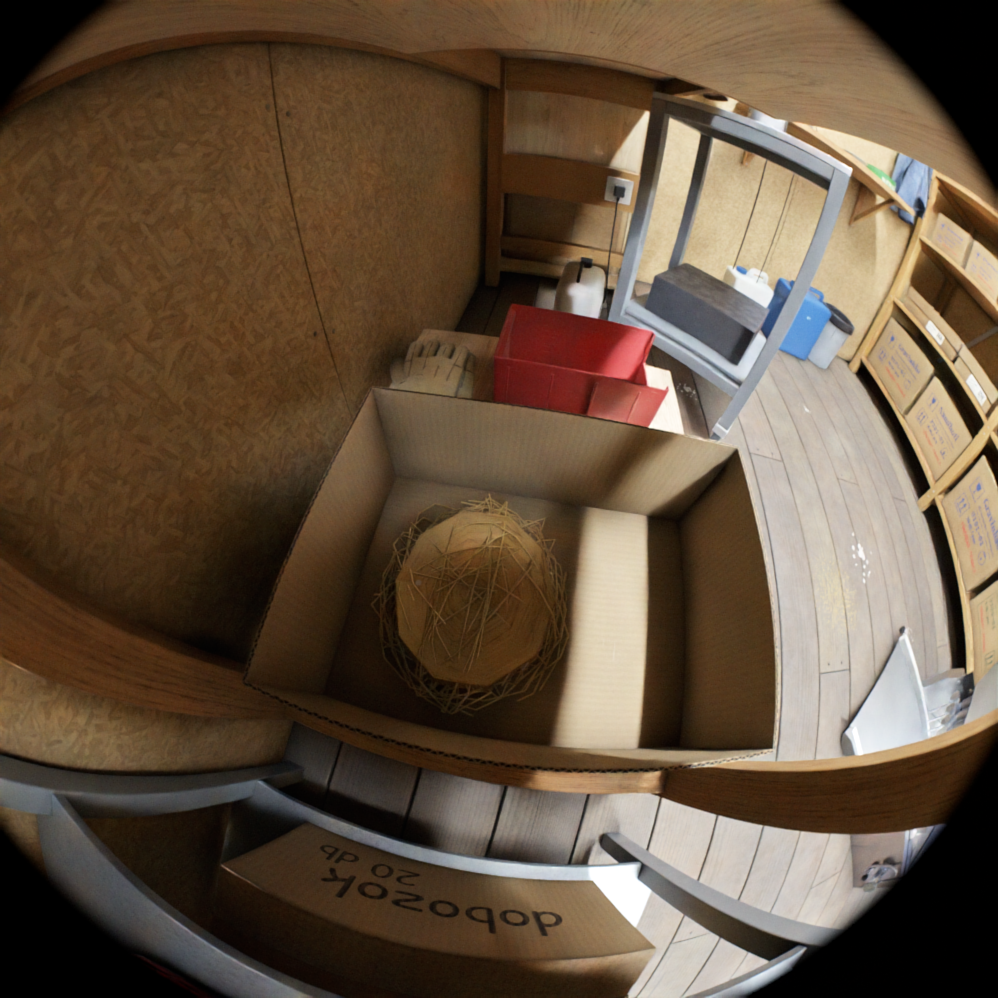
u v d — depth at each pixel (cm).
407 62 34.1
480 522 41.0
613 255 108.3
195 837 18.7
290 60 16.9
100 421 16.0
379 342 59.8
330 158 31.1
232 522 32.4
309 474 46.6
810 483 76.0
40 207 5.6
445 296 91.7
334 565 33.5
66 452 13.3
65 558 13.3
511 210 122.9
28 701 6.9
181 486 25.0
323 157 30.0
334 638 34.6
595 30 14.0
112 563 17.7
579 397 47.3
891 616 48.1
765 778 14.3
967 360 35.6
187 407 24.4
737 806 15.1
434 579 37.0
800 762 13.8
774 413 92.5
